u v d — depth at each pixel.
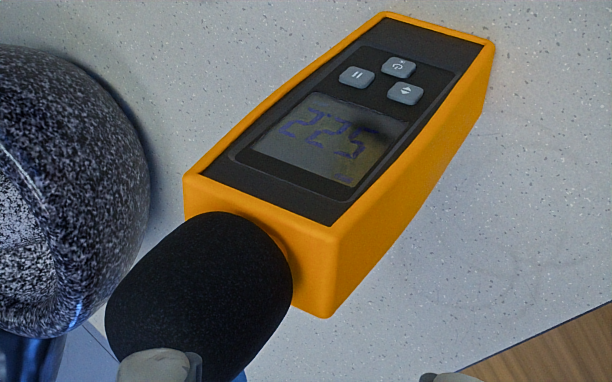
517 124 0.290
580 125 0.278
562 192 0.295
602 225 0.294
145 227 0.392
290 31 0.320
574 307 0.321
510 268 0.327
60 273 0.347
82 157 0.340
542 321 0.333
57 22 0.388
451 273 0.345
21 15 0.399
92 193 0.342
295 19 0.315
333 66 0.259
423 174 0.233
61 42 0.394
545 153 0.290
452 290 0.350
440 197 0.326
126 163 0.365
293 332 0.424
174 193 0.412
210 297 0.170
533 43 0.270
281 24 0.320
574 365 0.560
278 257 0.187
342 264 0.199
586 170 0.286
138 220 0.376
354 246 0.201
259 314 0.179
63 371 2.317
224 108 0.361
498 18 0.272
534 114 0.284
